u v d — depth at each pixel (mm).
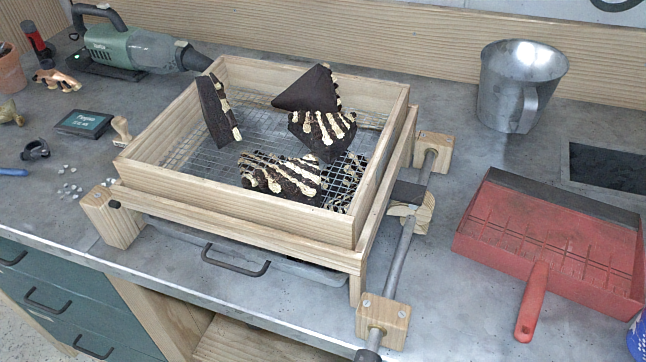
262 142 874
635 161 821
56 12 1306
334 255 539
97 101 1006
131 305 857
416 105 735
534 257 606
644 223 698
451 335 582
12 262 845
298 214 530
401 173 800
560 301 610
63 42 1217
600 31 828
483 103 861
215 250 696
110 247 709
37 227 746
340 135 645
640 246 643
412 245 687
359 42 1024
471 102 943
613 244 668
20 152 888
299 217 534
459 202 745
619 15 821
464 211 731
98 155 871
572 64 887
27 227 746
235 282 653
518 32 882
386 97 720
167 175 577
